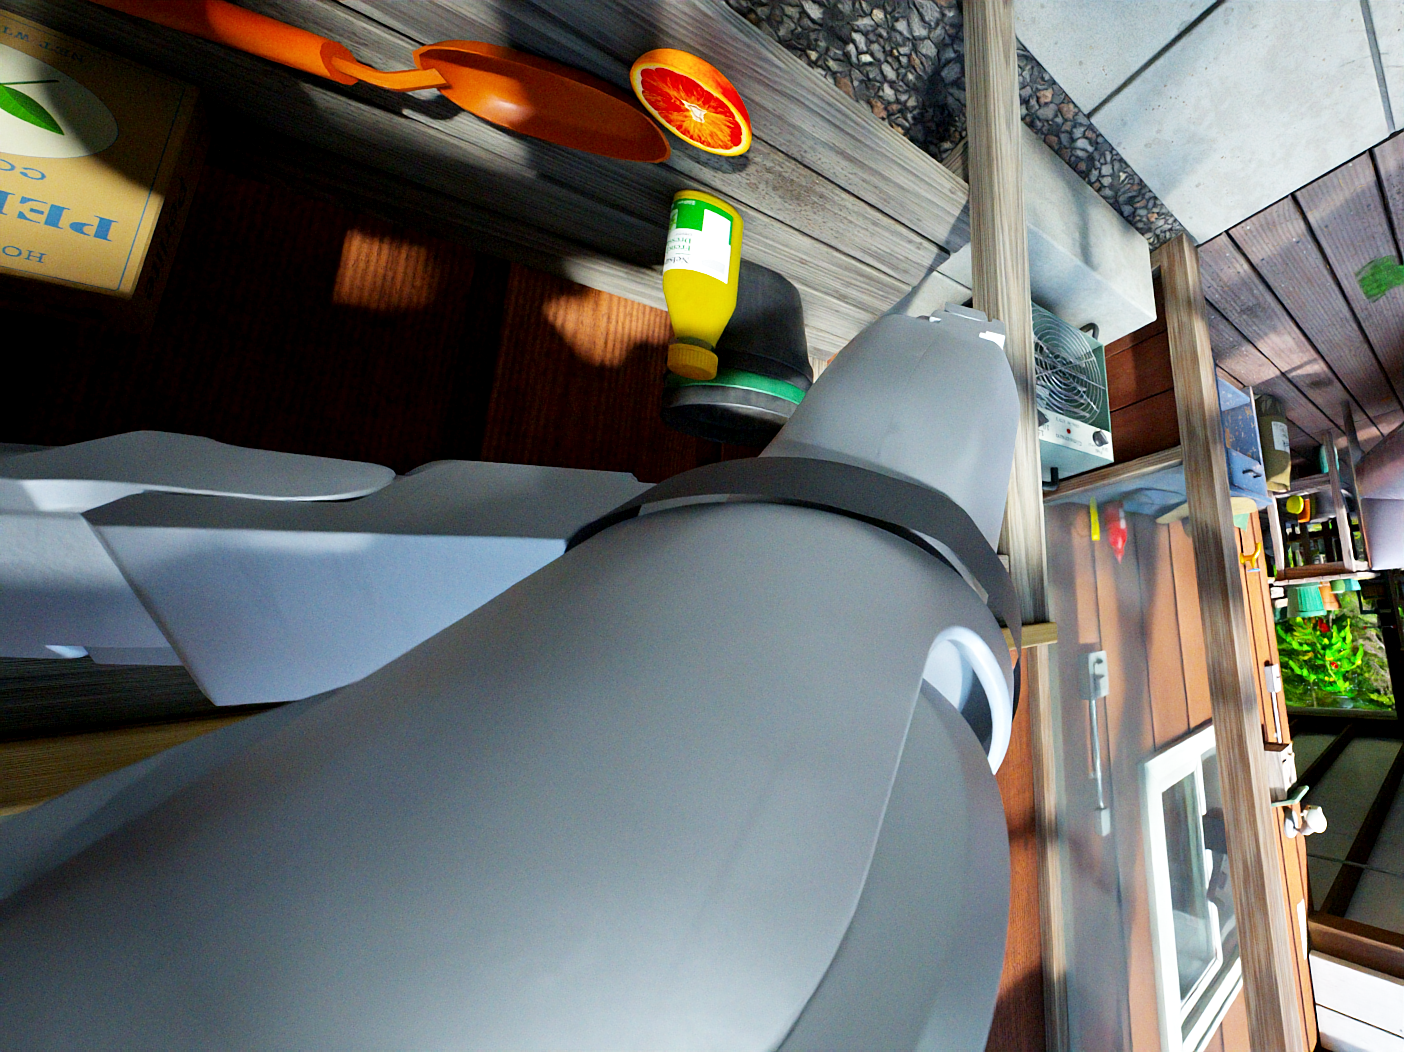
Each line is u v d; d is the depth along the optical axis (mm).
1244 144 834
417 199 487
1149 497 1414
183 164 378
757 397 568
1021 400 489
